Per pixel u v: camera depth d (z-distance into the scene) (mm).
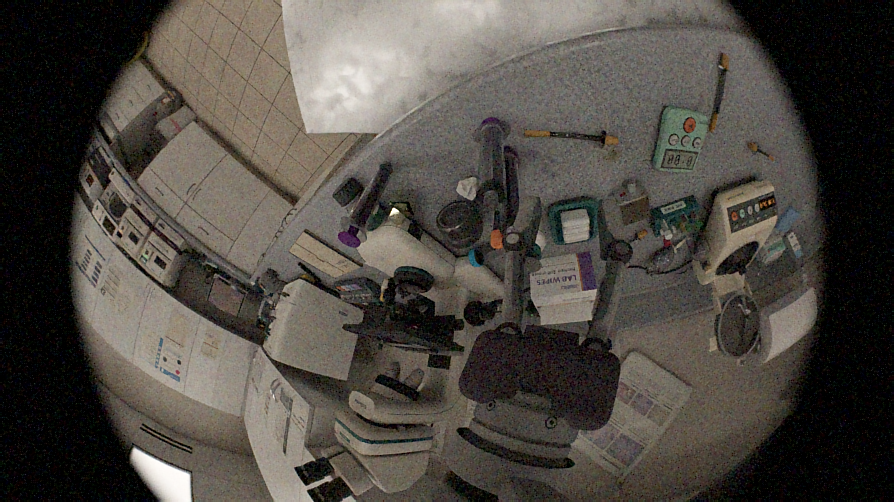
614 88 127
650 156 170
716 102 65
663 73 86
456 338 415
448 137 221
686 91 84
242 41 411
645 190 192
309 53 190
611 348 445
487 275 425
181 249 771
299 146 1194
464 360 404
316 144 1187
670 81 88
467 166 252
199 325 883
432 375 400
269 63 621
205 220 916
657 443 218
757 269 171
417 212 339
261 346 1332
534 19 143
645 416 277
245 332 1420
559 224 305
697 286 330
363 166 269
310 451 412
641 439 247
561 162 220
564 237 295
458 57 210
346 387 924
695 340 289
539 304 391
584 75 128
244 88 710
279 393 687
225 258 1062
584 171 221
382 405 244
